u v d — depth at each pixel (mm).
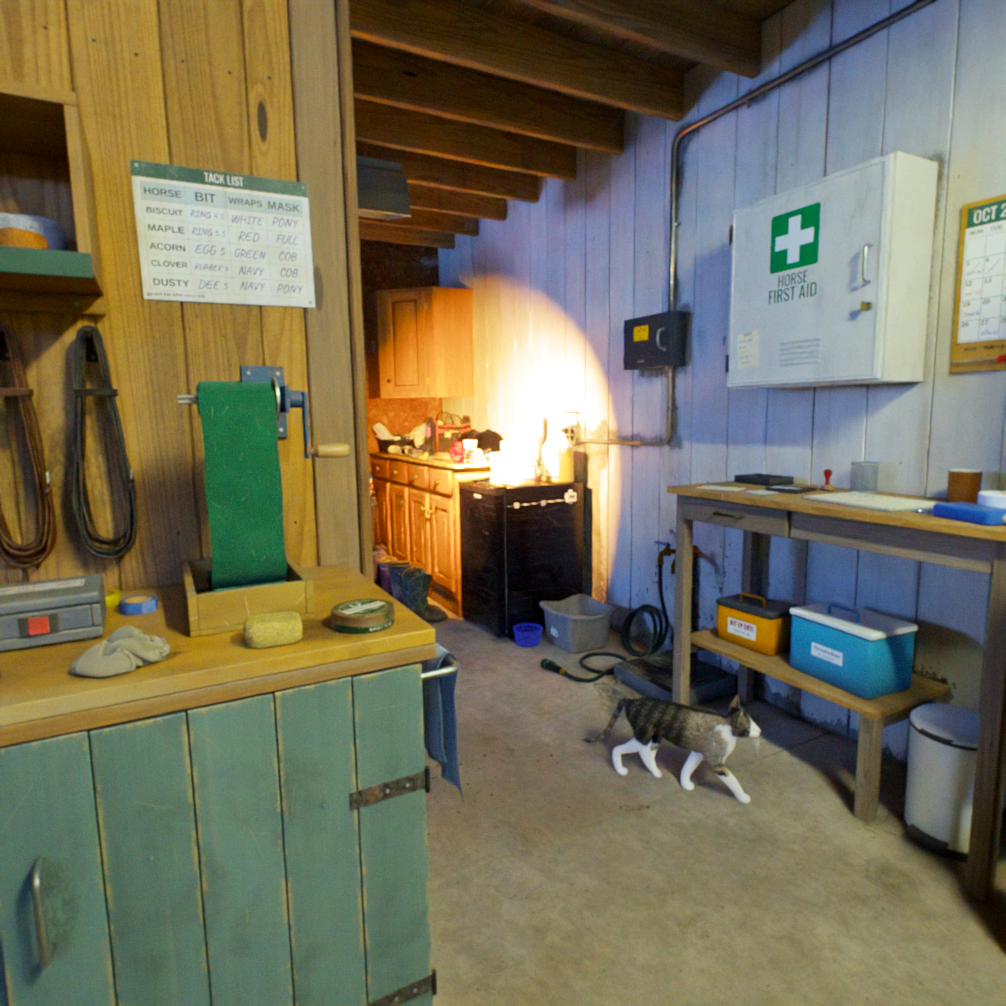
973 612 1900
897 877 1628
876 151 2047
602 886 1612
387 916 964
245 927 865
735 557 2681
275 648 877
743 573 2559
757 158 2439
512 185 3706
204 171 1176
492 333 4425
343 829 917
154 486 1197
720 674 2741
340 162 1289
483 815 1904
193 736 808
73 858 759
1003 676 1468
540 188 3765
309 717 876
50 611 890
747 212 2231
